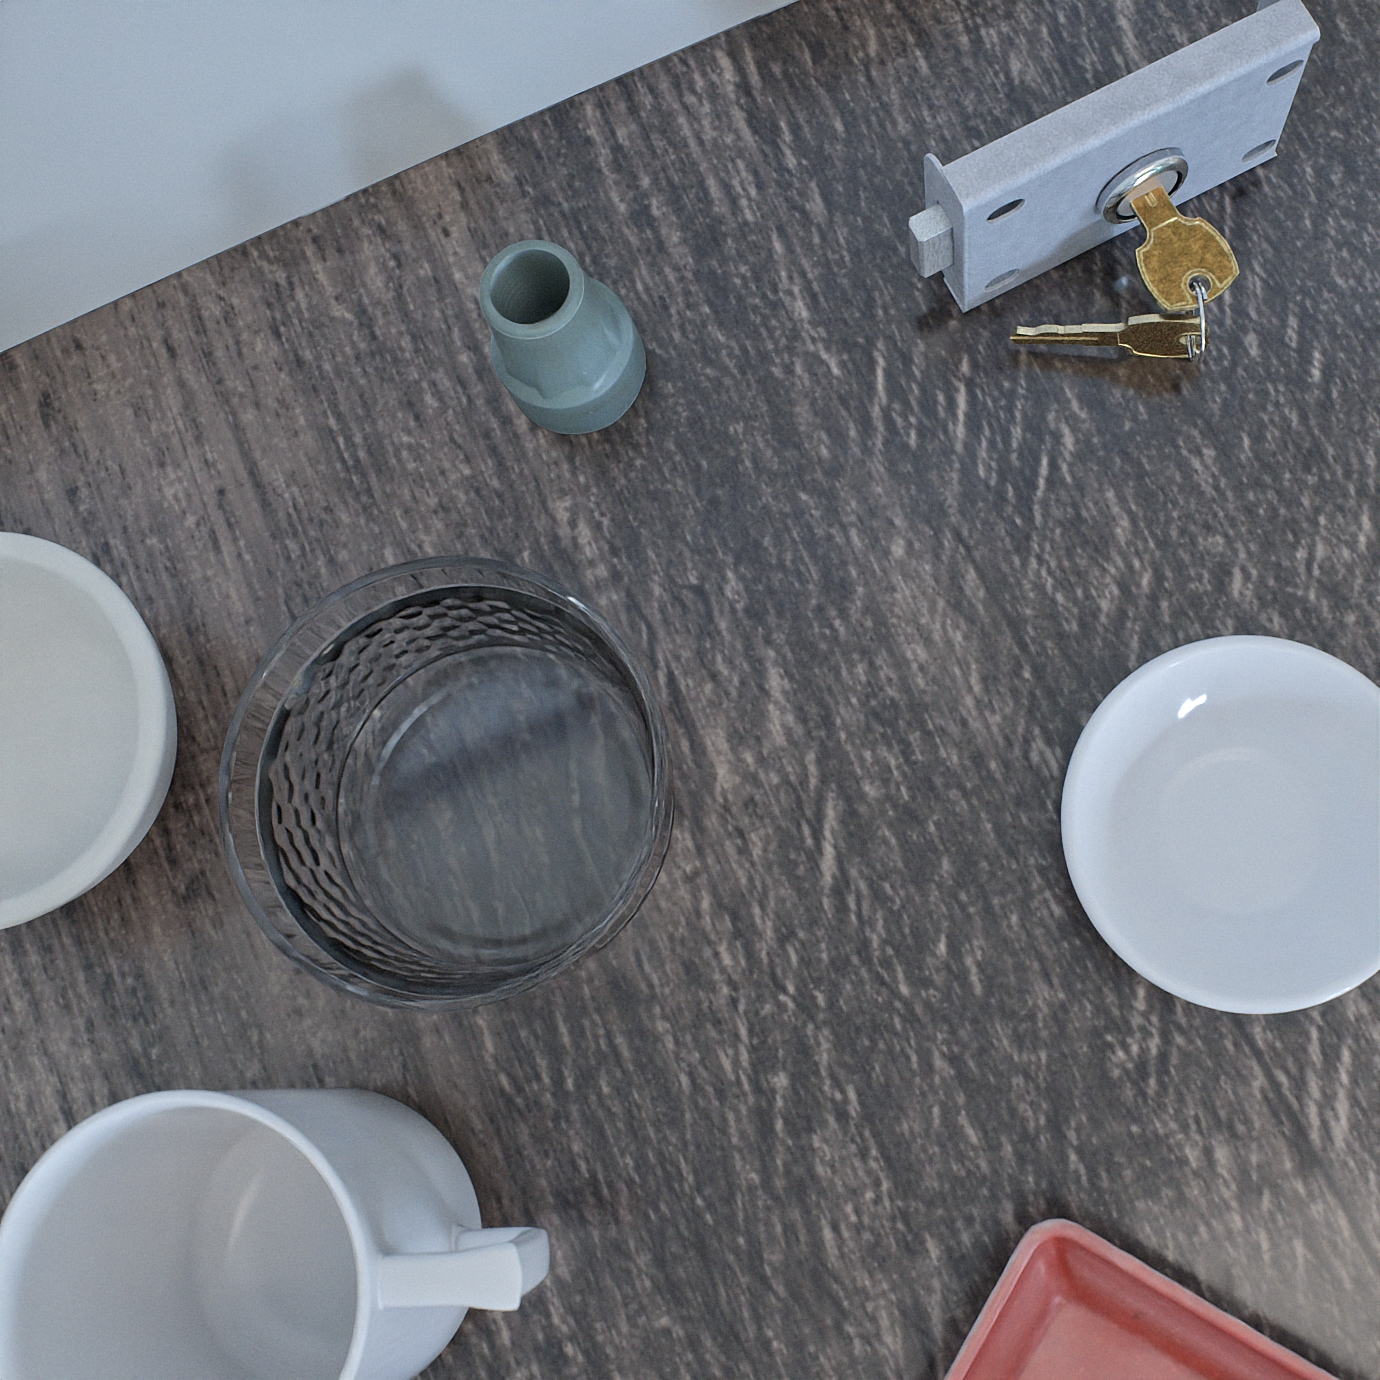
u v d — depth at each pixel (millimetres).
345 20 373
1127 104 365
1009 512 406
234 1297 367
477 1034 384
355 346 424
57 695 400
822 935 385
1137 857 375
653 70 437
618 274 425
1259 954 365
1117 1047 376
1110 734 370
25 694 401
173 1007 389
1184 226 389
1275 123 401
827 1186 373
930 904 386
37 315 422
